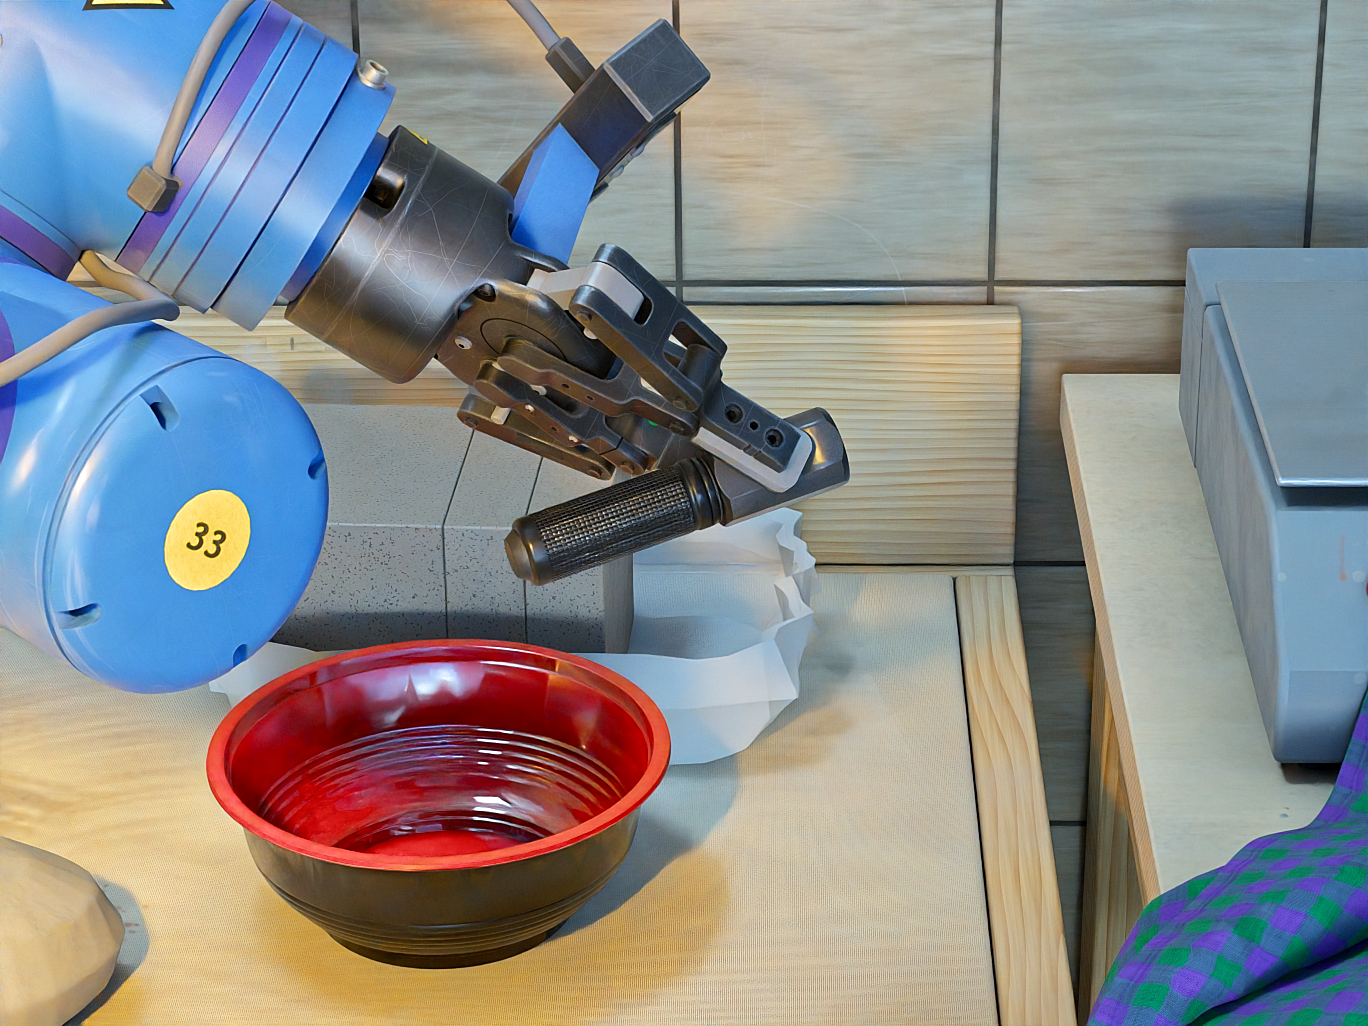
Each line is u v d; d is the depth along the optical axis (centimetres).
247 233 108.5
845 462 115.8
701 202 165.5
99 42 106.9
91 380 95.5
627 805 134.5
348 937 136.1
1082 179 164.5
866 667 160.5
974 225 165.6
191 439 95.4
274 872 135.7
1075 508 171.9
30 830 147.7
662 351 110.4
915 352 165.6
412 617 150.9
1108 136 163.6
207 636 98.1
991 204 165.3
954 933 139.5
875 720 155.8
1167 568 147.1
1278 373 140.8
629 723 142.6
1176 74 162.1
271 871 135.9
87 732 155.6
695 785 150.7
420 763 147.6
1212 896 119.9
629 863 144.7
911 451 167.9
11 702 158.2
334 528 149.3
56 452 94.2
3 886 130.9
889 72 162.4
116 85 107.0
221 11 108.0
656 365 110.2
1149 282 166.9
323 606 151.0
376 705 146.8
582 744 145.6
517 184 120.6
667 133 164.0
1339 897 117.3
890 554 170.3
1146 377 165.9
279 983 136.7
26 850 133.3
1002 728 155.5
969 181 164.7
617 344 110.0
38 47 106.5
